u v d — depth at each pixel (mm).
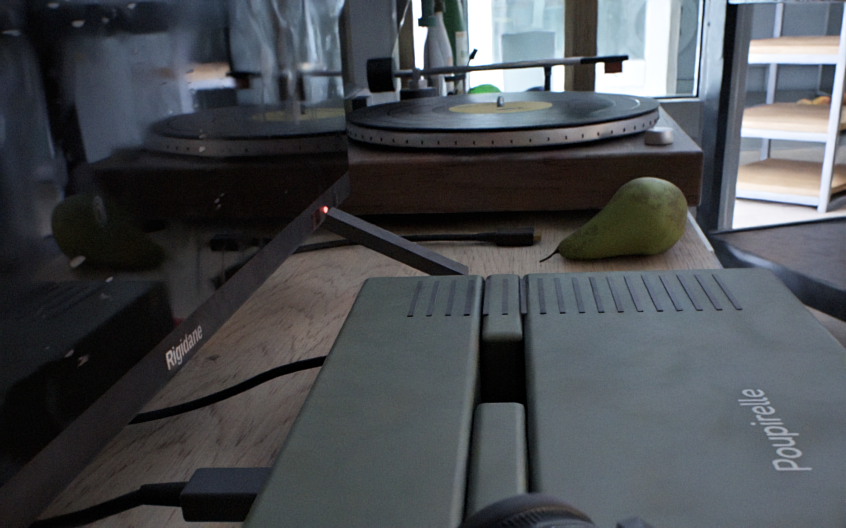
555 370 348
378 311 423
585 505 256
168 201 360
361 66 1491
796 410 306
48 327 274
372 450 294
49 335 275
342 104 666
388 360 366
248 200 457
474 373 354
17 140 257
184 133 376
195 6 386
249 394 495
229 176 430
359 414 320
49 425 275
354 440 301
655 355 357
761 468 271
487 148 793
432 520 253
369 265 723
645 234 677
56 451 281
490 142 789
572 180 779
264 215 483
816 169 3211
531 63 1074
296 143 544
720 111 1829
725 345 363
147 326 342
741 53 2009
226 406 482
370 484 273
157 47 349
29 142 263
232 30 432
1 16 249
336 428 310
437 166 786
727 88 1813
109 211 312
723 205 2079
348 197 806
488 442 295
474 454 290
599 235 685
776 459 276
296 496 269
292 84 535
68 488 407
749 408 309
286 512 261
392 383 344
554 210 870
